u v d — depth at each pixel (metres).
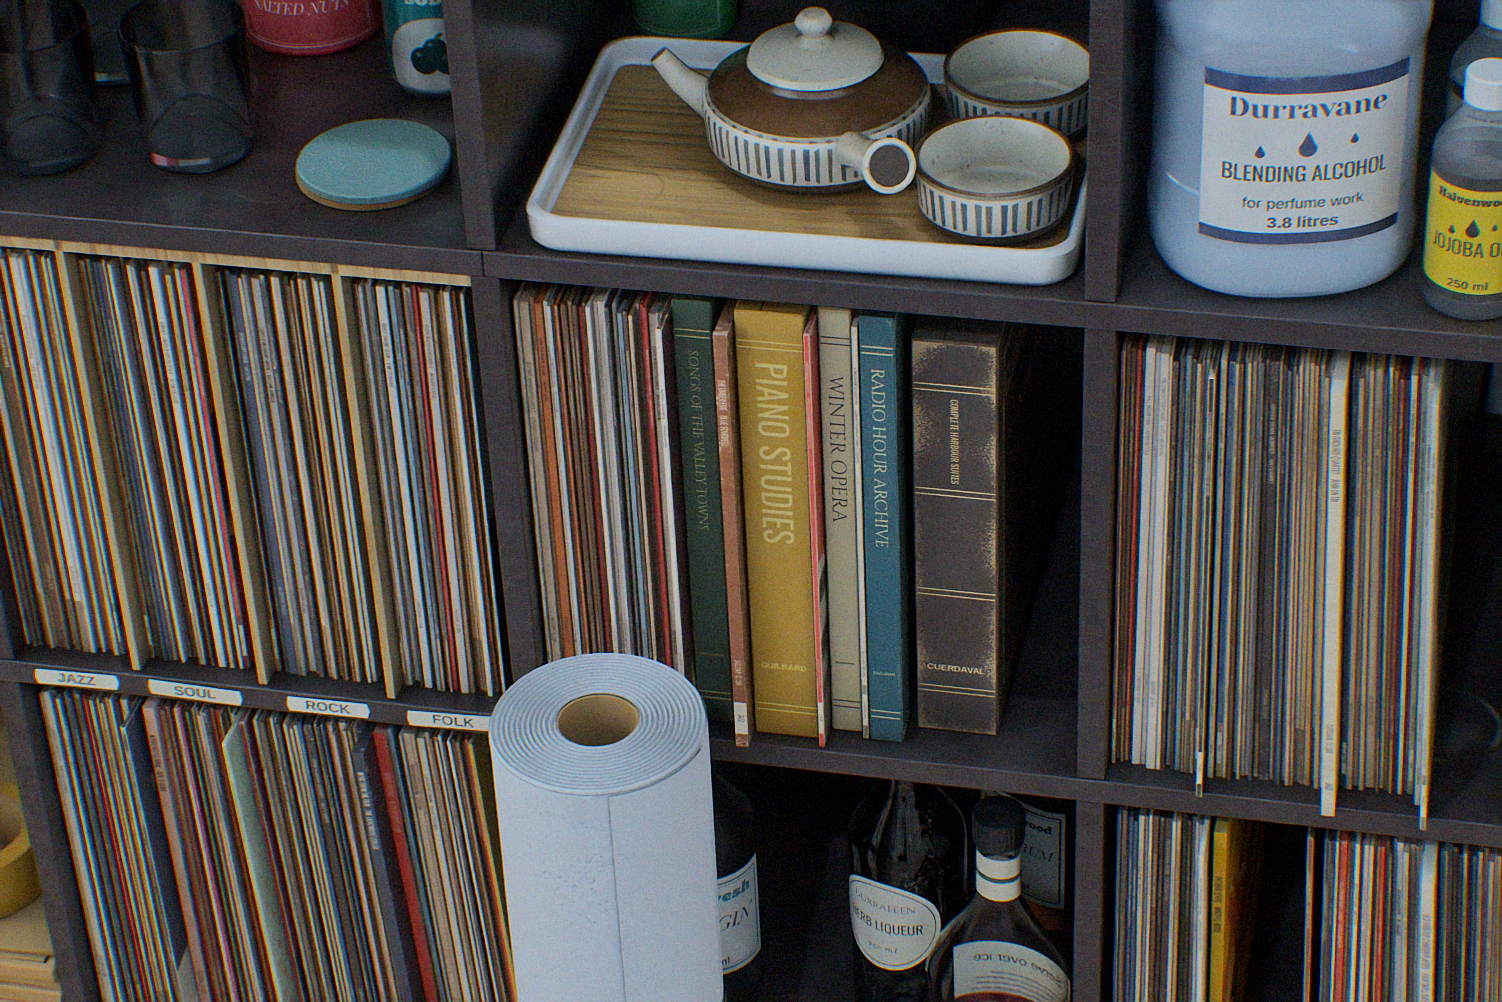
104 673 2.321
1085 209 2.022
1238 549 2.088
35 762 2.386
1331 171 1.923
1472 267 1.928
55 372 2.206
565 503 2.175
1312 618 2.103
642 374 2.111
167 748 2.378
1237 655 2.137
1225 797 2.175
